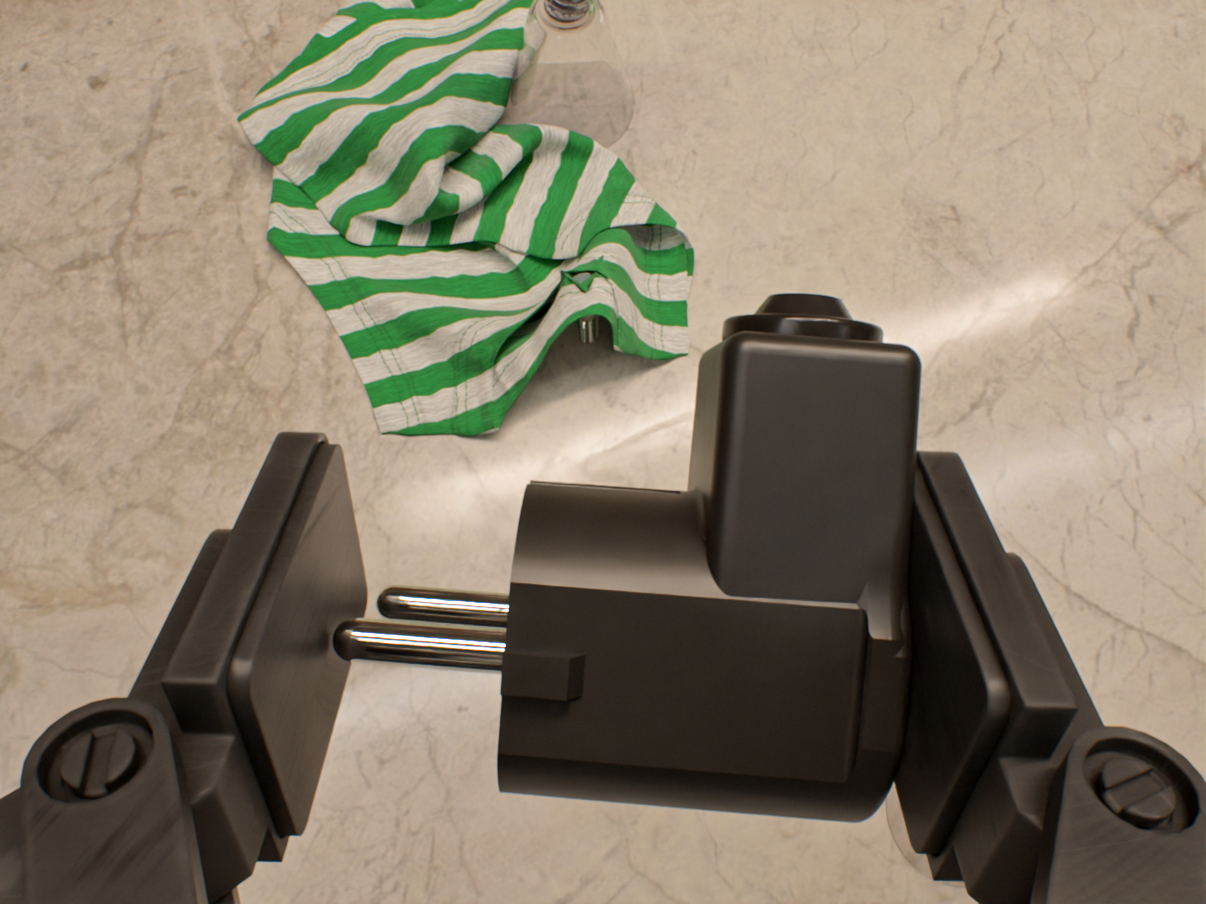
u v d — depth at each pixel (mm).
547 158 500
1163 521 457
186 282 496
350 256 496
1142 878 72
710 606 104
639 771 106
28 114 528
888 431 105
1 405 477
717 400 108
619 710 105
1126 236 502
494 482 464
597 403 476
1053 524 457
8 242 504
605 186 488
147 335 488
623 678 105
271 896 410
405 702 434
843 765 105
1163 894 71
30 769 77
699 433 124
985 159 516
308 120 487
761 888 410
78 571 452
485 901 409
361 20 514
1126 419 472
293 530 99
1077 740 82
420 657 109
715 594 104
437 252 498
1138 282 494
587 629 104
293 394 478
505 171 482
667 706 105
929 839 99
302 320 490
